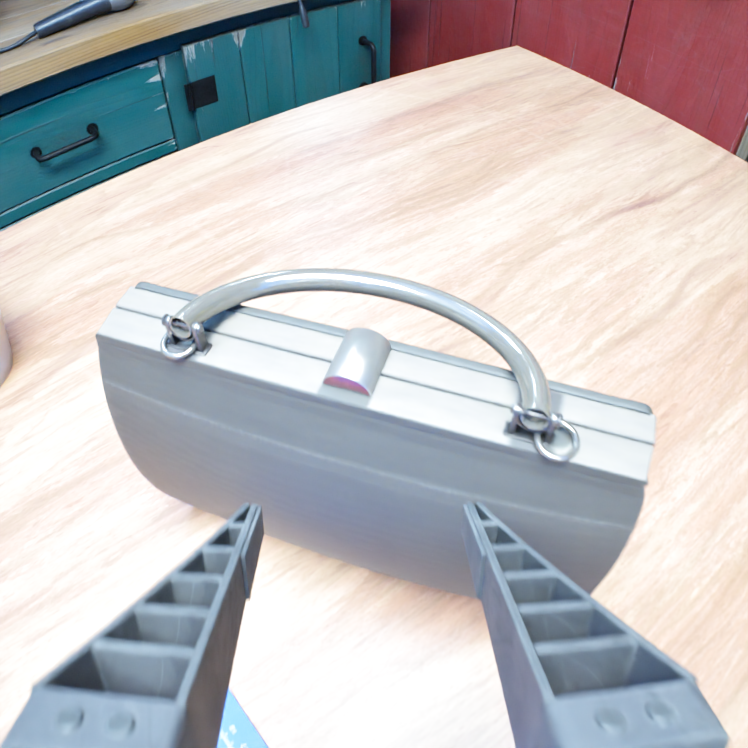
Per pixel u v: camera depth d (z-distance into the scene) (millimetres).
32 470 326
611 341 393
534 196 499
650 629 271
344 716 249
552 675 99
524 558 134
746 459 333
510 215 481
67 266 444
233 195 499
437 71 669
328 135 564
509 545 136
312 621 277
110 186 516
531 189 506
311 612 280
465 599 285
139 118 904
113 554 296
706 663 258
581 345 391
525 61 700
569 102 625
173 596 120
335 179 512
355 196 495
